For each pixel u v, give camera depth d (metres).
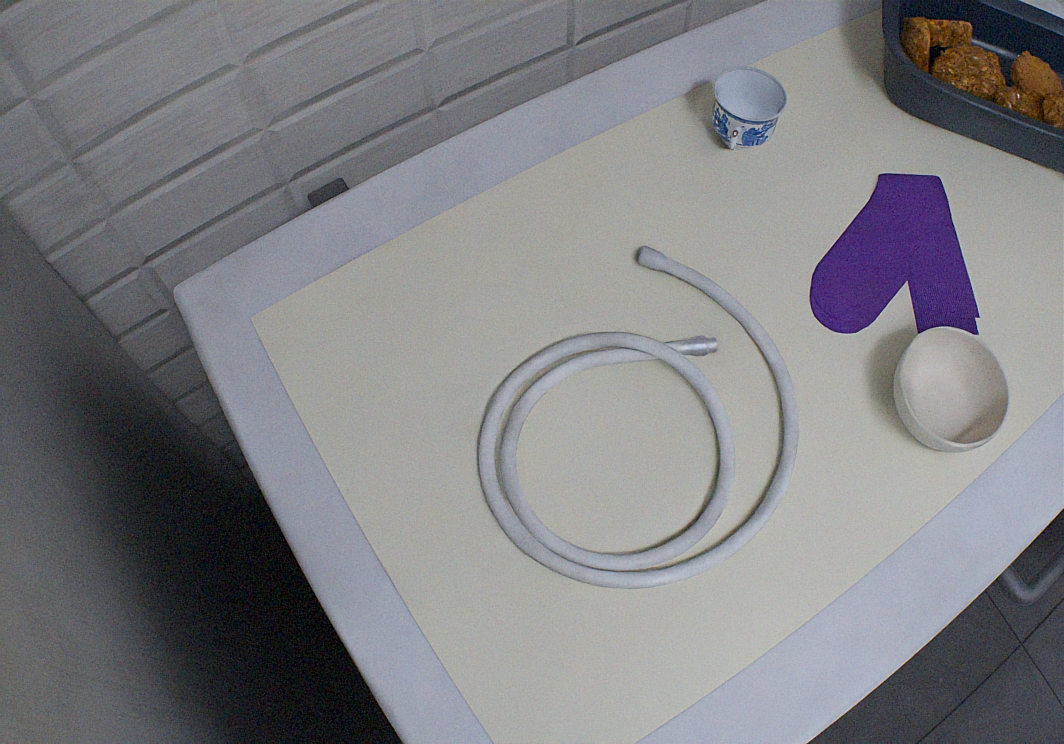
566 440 0.744
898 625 0.662
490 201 0.859
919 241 0.827
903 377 0.746
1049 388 0.759
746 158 0.885
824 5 1.008
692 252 0.830
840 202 0.859
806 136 0.900
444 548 0.701
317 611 1.301
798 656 0.654
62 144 0.705
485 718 0.635
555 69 1.066
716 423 0.736
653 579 0.674
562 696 0.644
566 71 1.082
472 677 0.651
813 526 0.704
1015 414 0.747
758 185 0.868
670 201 0.858
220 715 0.566
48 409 0.568
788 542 0.699
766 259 0.827
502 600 0.681
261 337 0.792
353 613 0.676
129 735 0.396
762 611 0.672
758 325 0.778
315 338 0.791
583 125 0.906
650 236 0.839
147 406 0.925
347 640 0.666
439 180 0.874
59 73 0.642
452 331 0.793
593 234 0.840
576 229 0.843
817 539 0.699
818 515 0.709
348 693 1.116
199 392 1.172
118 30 0.650
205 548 0.837
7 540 0.386
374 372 0.775
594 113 0.914
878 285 0.808
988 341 0.784
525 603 0.679
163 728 0.449
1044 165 0.882
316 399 0.763
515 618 0.674
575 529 0.708
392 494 0.722
